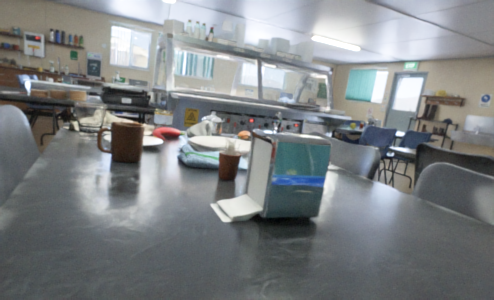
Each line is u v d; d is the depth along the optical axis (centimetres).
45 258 33.5
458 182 90.0
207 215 51.3
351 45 650.0
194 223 47.6
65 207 46.8
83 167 68.1
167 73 254.4
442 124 675.4
